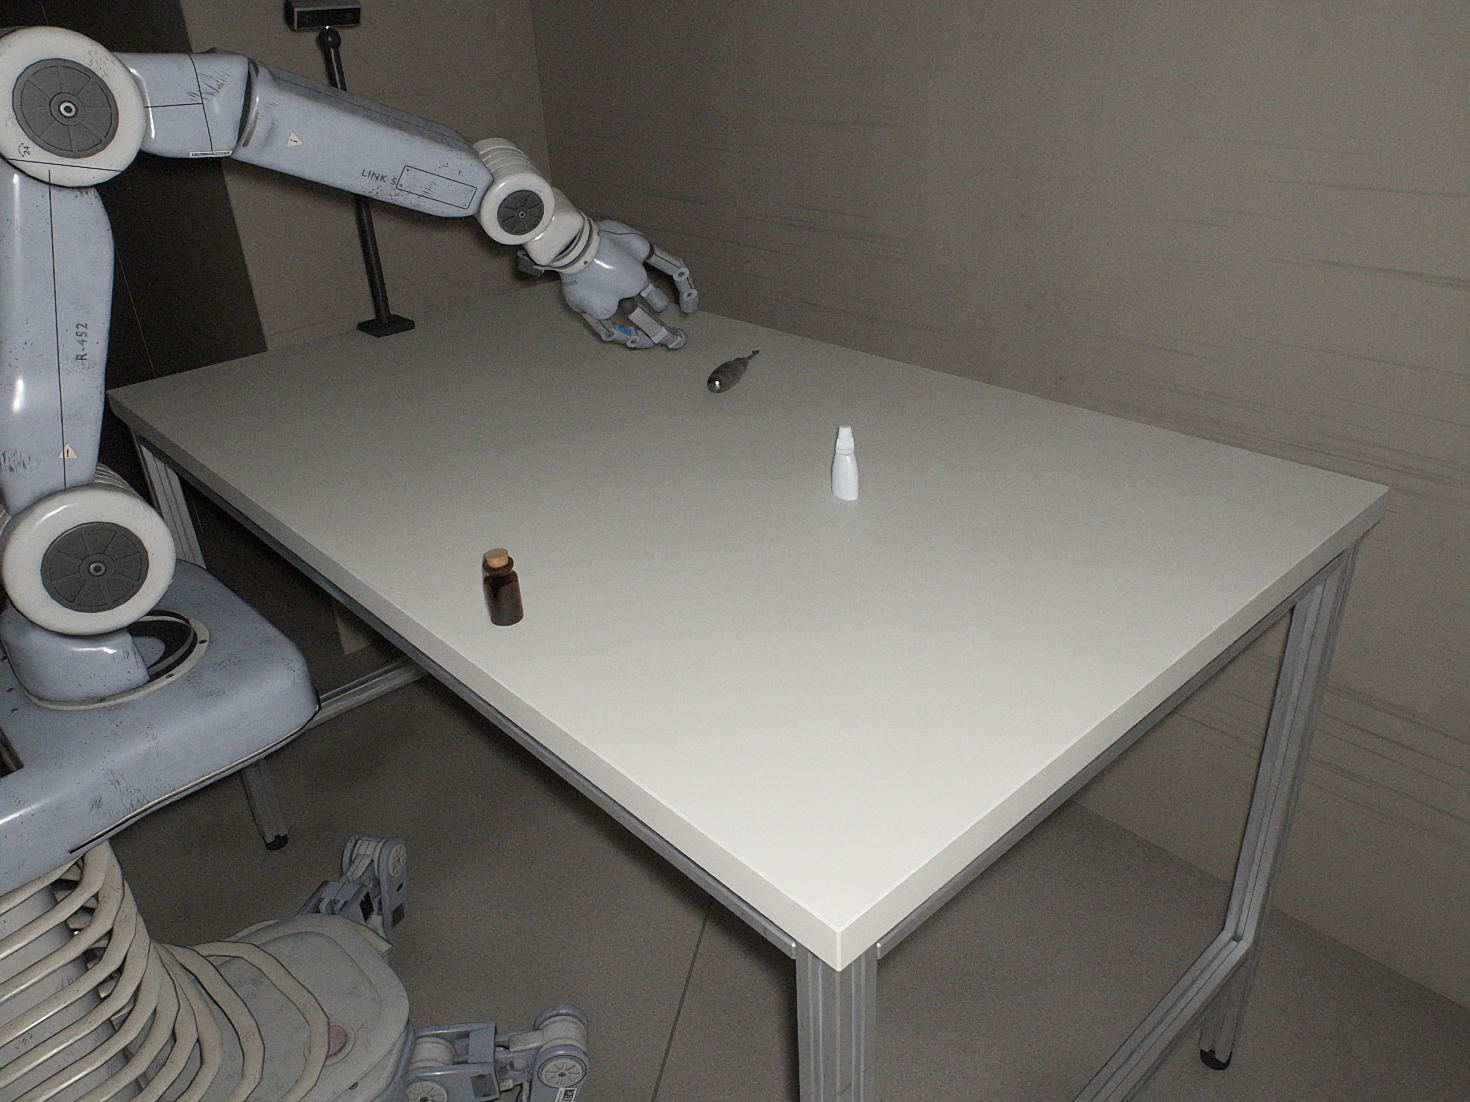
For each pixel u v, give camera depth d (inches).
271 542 43.74
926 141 59.74
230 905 64.24
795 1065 53.02
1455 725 49.65
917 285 63.63
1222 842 61.35
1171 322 52.98
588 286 41.89
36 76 27.19
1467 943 52.80
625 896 63.34
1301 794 56.64
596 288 41.96
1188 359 52.99
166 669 34.17
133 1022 34.12
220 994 41.34
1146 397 55.33
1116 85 50.96
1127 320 54.64
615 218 82.60
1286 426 50.61
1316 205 46.42
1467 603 47.47
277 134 31.98
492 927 61.74
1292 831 57.79
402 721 79.61
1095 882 62.52
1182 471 40.27
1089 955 57.98
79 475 30.87
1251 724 57.38
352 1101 40.07
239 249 73.49
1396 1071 51.19
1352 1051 52.22
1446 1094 50.05
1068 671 29.38
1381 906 55.49
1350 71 43.79
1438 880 52.78
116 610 32.25
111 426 124.24
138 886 65.99
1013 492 39.39
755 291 73.98
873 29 59.76
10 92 27.01
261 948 45.05
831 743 27.14
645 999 56.88
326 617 88.09
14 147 27.41
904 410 47.17
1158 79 49.45
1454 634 48.31
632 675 30.22
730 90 69.24
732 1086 52.18
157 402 53.03
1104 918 60.16
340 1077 40.73
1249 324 50.24
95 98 28.15
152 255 88.96
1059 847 65.12
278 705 34.17
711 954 59.28
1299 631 40.90
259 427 49.23
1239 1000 49.15
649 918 61.77
